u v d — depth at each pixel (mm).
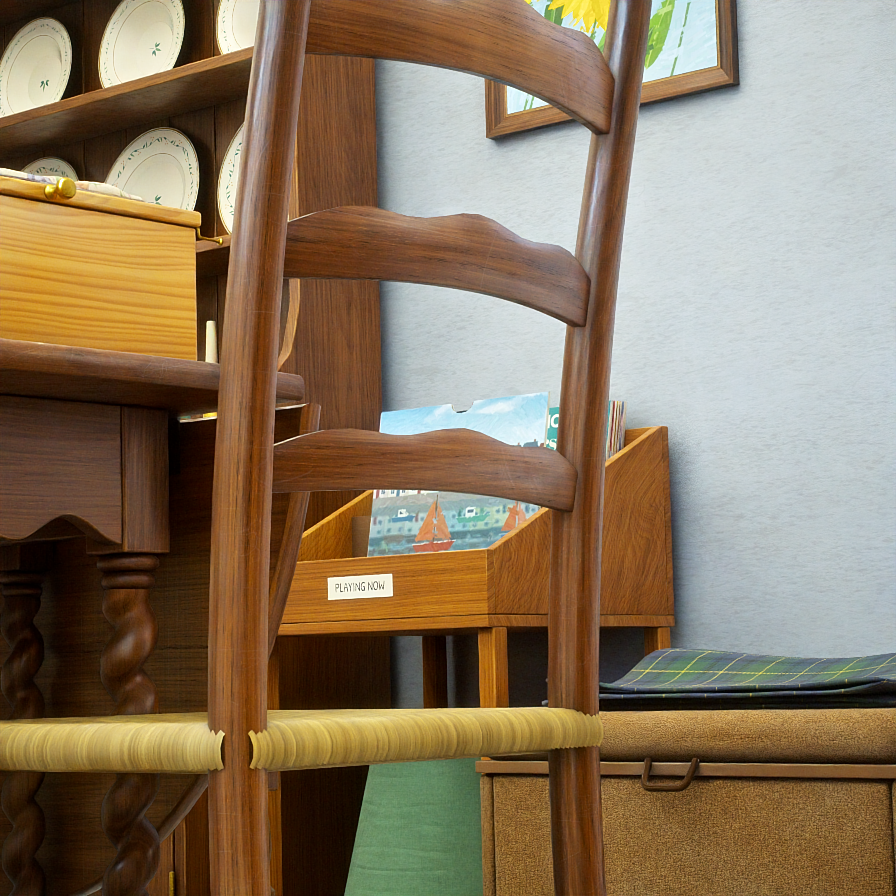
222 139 3924
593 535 1681
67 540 2052
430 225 1515
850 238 3137
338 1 1450
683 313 3315
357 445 1478
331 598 3137
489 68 1541
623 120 1683
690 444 3293
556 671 1676
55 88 4201
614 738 2728
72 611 2132
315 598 3158
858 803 2502
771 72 3238
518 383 3511
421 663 3609
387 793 3137
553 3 3504
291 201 3559
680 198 3330
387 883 3091
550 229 3487
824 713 2547
